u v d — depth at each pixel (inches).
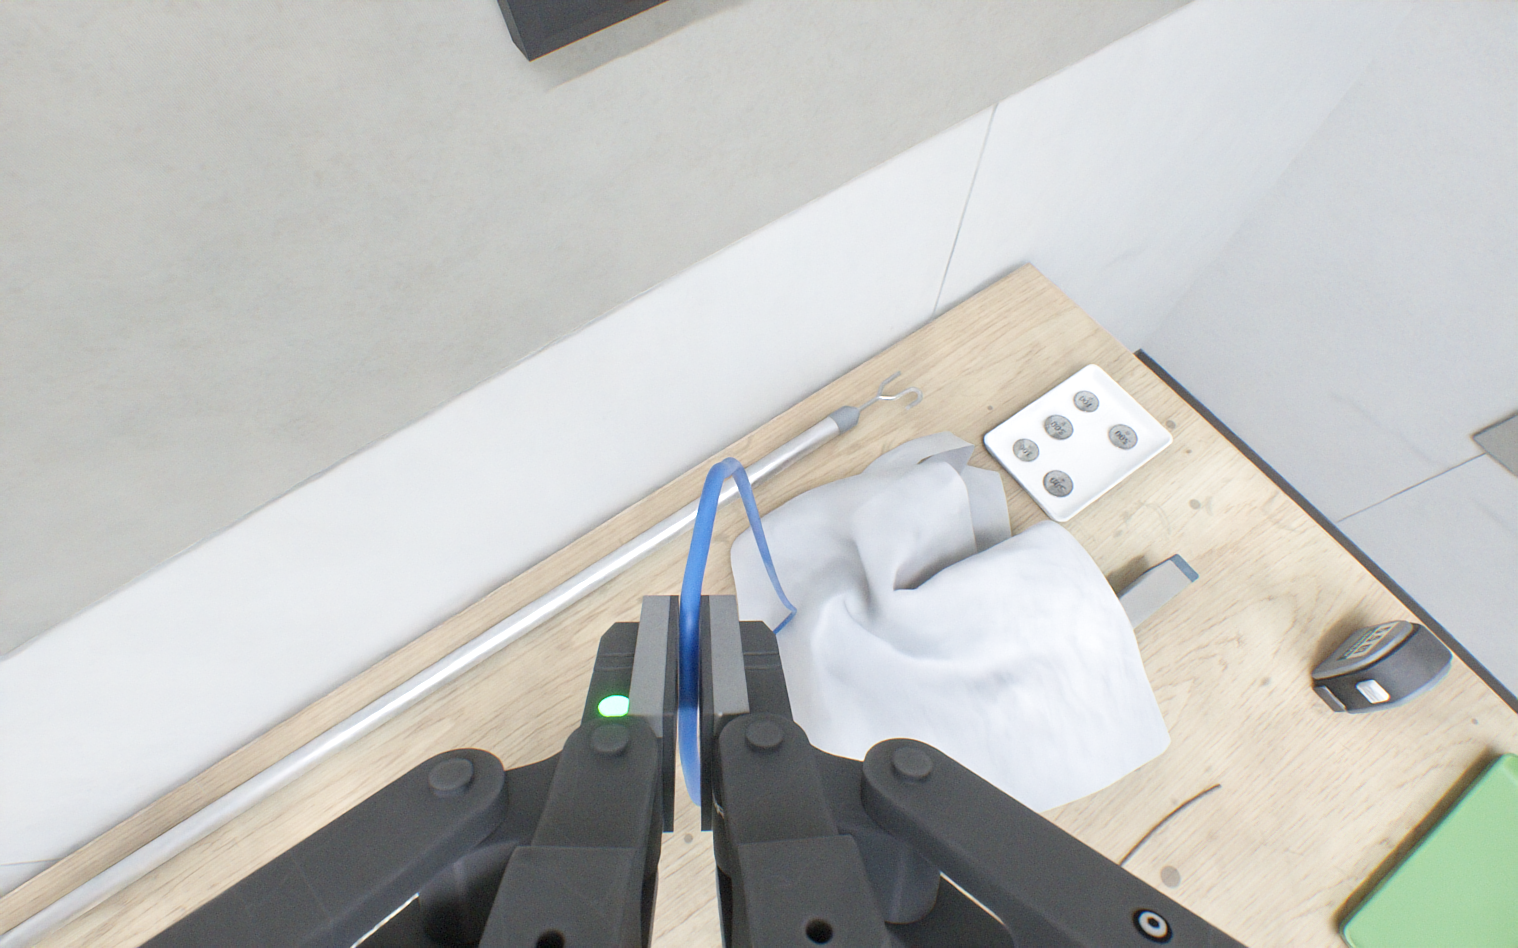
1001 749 18.29
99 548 11.92
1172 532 22.32
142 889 19.15
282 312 10.62
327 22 8.01
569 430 18.70
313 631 18.96
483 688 21.29
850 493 19.64
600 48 10.32
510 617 21.52
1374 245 39.19
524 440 17.84
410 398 13.71
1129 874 2.78
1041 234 27.09
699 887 18.66
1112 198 28.48
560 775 3.20
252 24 7.58
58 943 18.58
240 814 19.97
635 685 3.94
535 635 21.94
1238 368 52.22
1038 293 26.75
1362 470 47.61
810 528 20.14
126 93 7.36
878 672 19.27
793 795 3.14
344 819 2.87
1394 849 18.05
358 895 2.54
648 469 23.26
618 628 4.80
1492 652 45.87
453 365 13.70
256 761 20.62
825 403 25.09
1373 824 18.35
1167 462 23.40
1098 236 31.13
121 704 16.36
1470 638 46.83
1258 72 26.97
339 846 2.74
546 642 21.82
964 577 17.47
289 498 14.45
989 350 25.72
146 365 9.93
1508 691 46.11
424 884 2.77
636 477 23.20
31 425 9.53
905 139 16.50
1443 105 32.79
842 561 20.08
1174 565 19.97
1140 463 22.77
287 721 21.13
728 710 3.77
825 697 17.97
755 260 17.59
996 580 17.68
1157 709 18.98
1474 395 38.68
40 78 6.80
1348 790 18.76
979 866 2.80
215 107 7.99
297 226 9.72
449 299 12.37
